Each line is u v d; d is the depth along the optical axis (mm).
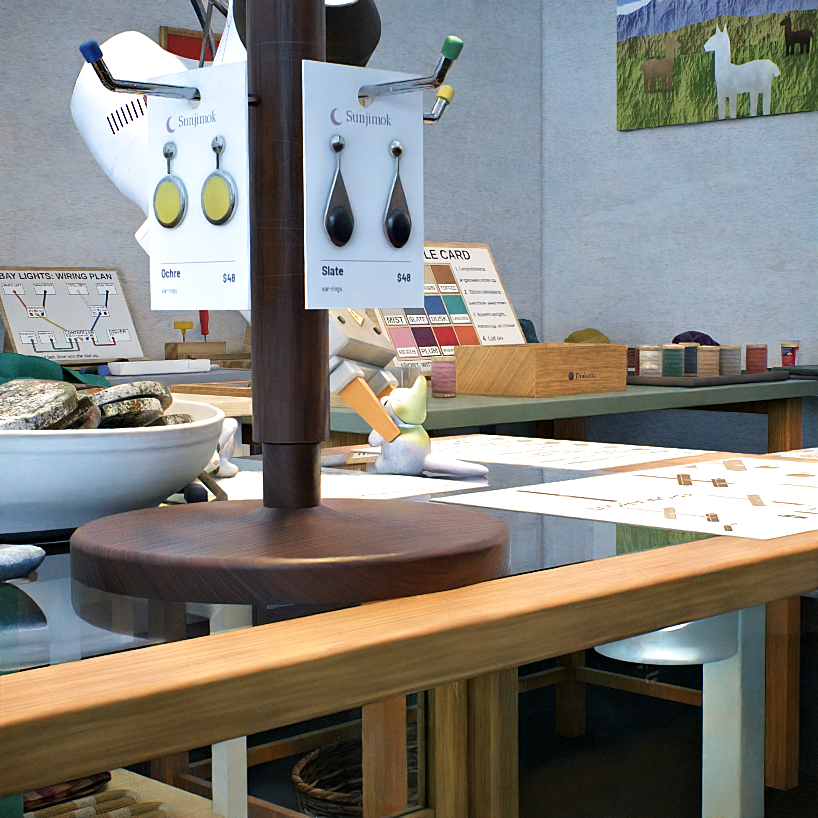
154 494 748
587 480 930
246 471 996
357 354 986
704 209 5793
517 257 6254
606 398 2842
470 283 3460
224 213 591
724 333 5761
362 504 693
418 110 624
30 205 4706
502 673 1237
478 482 1065
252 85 627
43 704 424
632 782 3443
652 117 5897
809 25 5407
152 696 443
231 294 594
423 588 577
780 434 3335
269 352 629
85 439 697
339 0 1021
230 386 3038
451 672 530
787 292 5564
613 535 1006
